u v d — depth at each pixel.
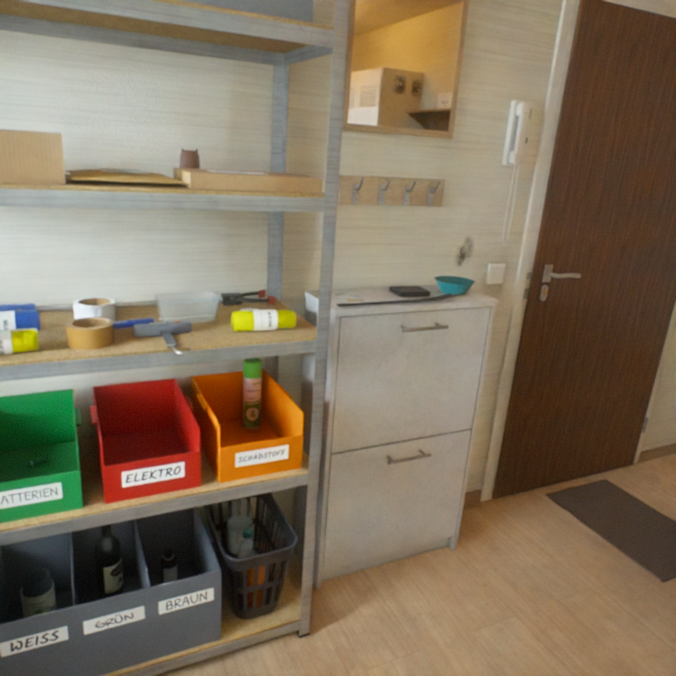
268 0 1.264
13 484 1.290
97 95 1.463
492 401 2.419
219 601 1.628
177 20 1.120
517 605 1.980
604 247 2.371
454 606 1.957
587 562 2.219
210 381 1.792
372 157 1.838
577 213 2.248
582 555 2.257
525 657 1.773
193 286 1.723
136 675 1.570
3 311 1.459
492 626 1.883
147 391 1.715
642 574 2.173
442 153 1.942
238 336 1.438
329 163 1.342
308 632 1.796
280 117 1.654
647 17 2.092
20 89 1.391
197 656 1.640
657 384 2.857
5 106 1.389
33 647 1.426
